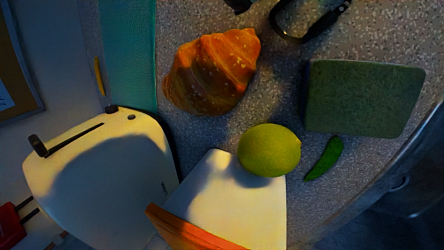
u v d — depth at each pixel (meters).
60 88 0.476
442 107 0.077
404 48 0.079
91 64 0.248
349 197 0.167
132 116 0.199
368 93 0.086
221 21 0.130
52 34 0.382
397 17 0.072
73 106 0.552
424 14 0.061
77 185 0.109
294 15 0.105
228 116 0.181
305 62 0.120
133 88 0.220
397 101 0.078
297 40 0.108
